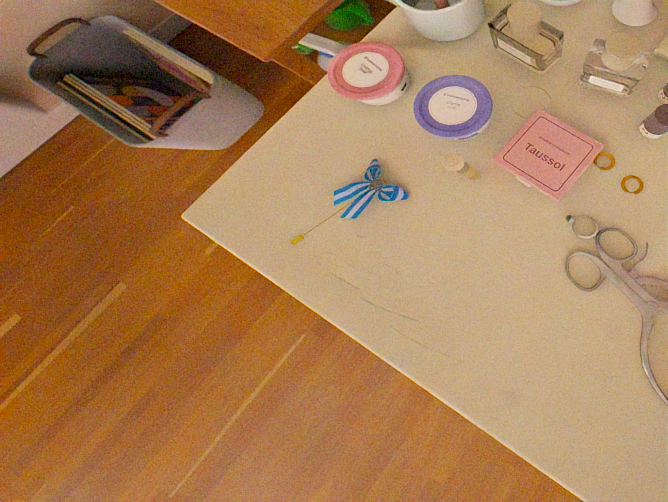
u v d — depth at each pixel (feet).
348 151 1.529
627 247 1.373
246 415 3.088
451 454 2.966
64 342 3.311
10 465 3.003
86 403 3.143
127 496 2.916
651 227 1.396
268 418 3.077
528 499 2.858
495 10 1.767
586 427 1.182
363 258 1.378
